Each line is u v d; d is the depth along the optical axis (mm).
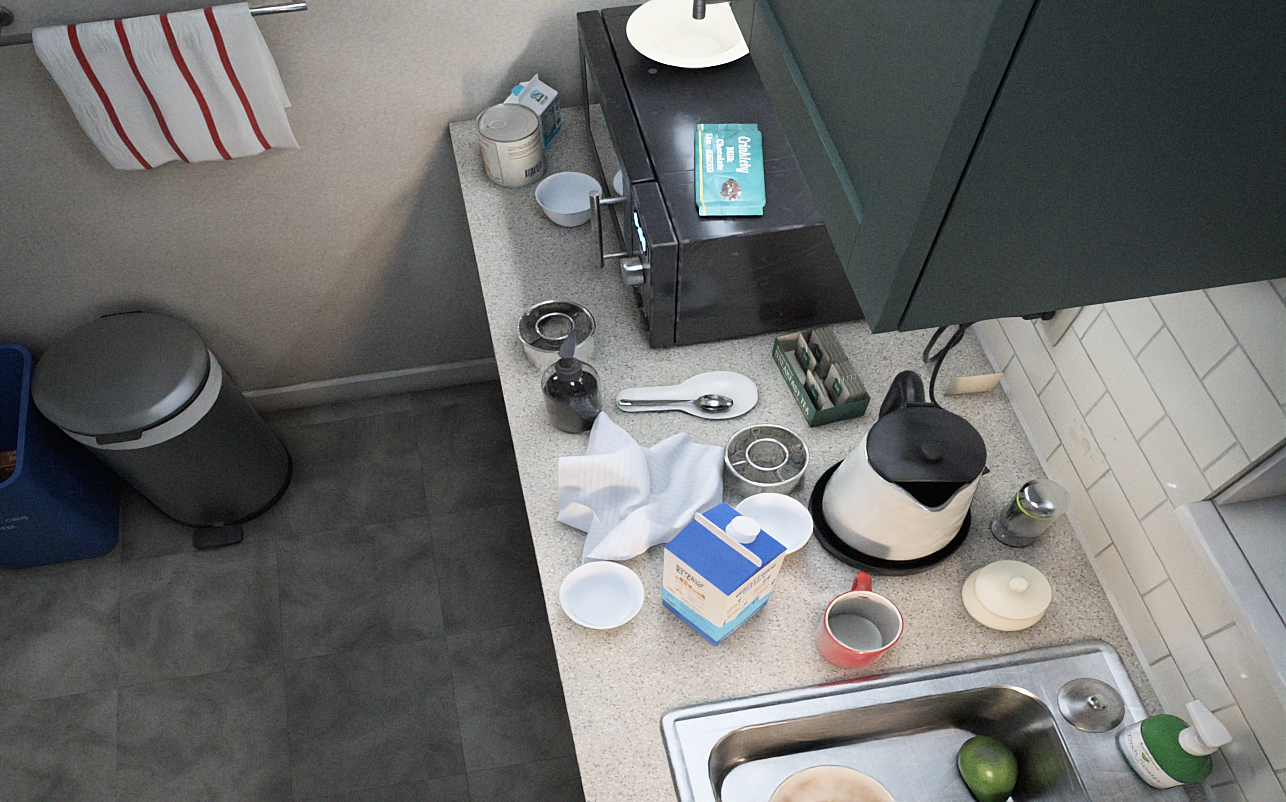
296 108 1635
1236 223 768
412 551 2279
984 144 635
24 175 1673
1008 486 1349
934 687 1215
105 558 2286
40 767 2058
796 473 1366
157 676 2147
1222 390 981
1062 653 1231
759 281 1339
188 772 2047
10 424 2276
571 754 2048
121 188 1734
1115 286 827
